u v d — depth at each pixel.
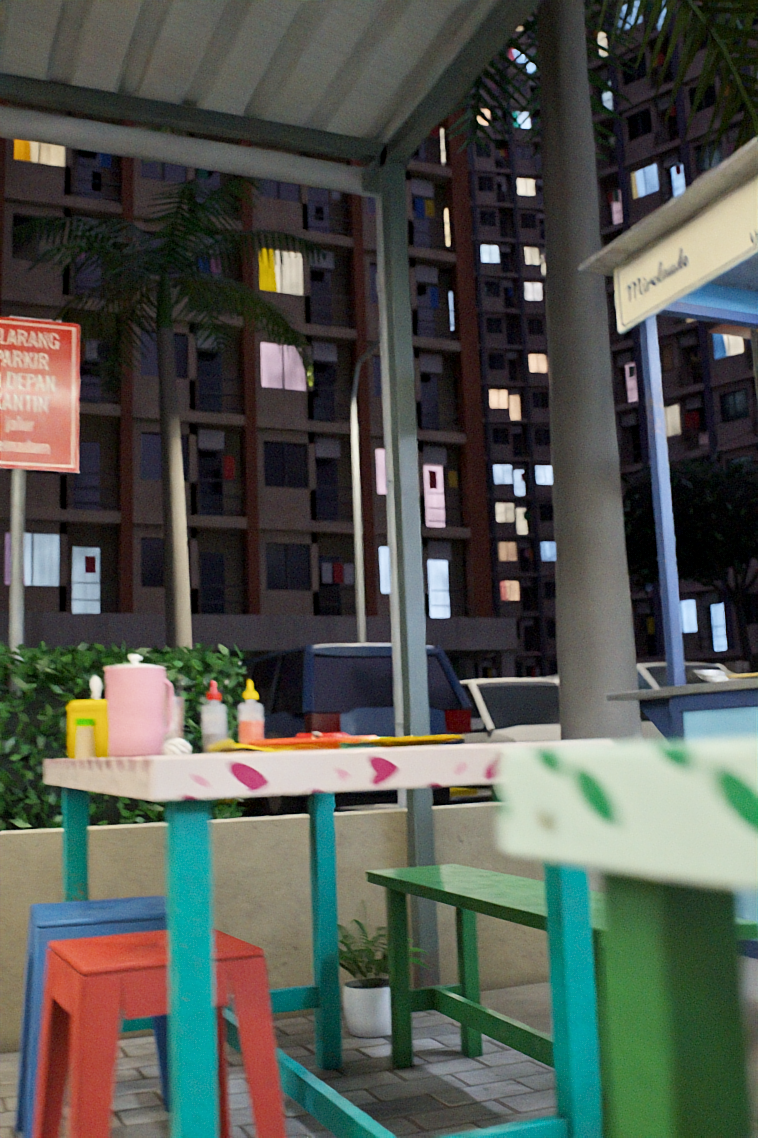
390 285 3.453
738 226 2.506
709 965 0.520
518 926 3.385
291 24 3.014
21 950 2.827
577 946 1.640
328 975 2.586
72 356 3.456
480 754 1.587
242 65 3.175
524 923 1.986
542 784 0.544
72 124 3.330
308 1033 2.898
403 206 3.500
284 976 3.081
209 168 3.556
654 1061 0.512
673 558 2.766
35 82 3.184
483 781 1.582
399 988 2.567
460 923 2.658
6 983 2.800
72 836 2.413
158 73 3.194
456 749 1.574
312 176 3.649
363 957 2.880
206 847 1.450
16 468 3.335
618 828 0.485
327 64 3.187
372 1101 2.315
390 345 3.441
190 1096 1.392
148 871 2.983
